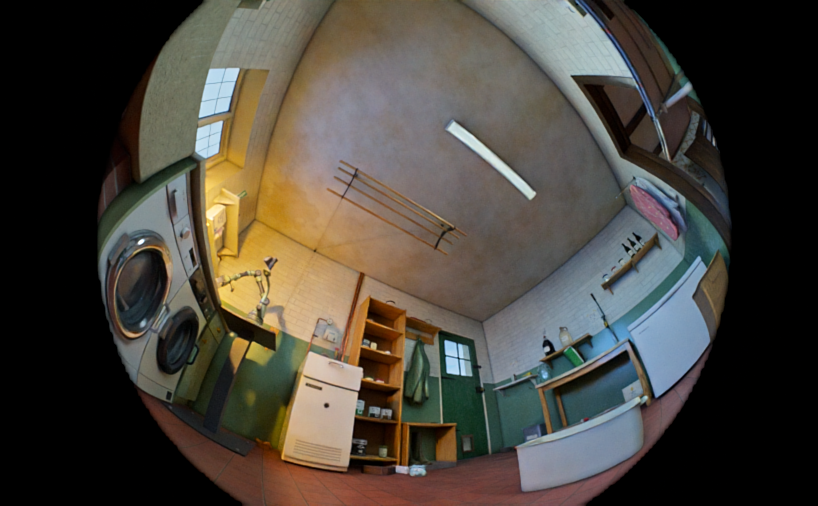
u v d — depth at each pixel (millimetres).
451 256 2752
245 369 1287
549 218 2347
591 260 2410
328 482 546
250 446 658
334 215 2394
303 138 1828
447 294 3251
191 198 561
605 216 2276
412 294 3260
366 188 2183
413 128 1799
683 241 1018
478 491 497
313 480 514
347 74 1479
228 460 290
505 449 1767
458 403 2261
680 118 262
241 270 1878
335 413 1099
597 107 1150
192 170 491
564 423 1508
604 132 1384
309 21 1015
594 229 2420
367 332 2330
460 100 1624
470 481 697
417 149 1924
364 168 2046
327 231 2539
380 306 2514
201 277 804
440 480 790
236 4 178
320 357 1336
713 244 446
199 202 574
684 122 260
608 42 478
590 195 2107
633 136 1454
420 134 1833
